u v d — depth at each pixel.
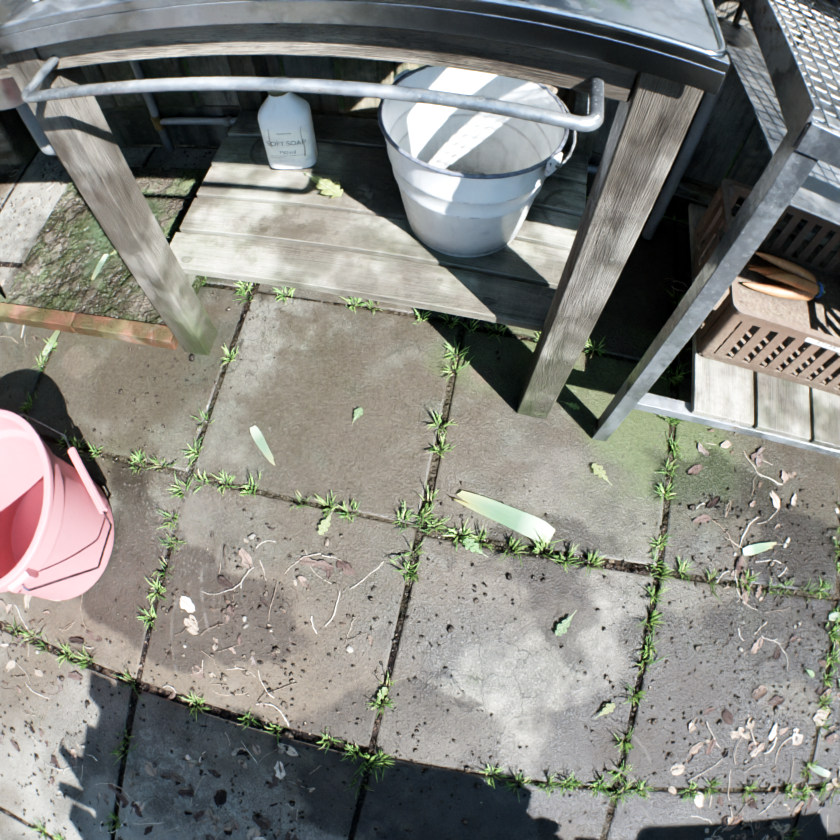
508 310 1.028
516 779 0.994
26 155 1.479
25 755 0.982
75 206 1.396
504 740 1.025
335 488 1.179
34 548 0.831
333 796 0.988
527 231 1.084
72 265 1.330
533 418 1.226
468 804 0.984
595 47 0.417
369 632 1.092
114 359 1.274
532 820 0.970
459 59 0.490
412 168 0.847
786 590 1.103
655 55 0.406
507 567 1.131
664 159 0.538
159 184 1.406
